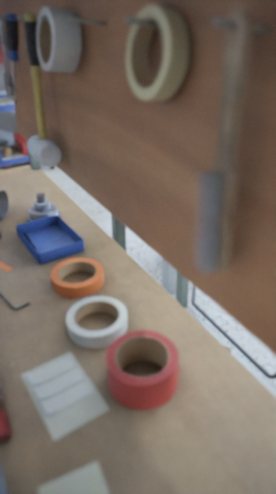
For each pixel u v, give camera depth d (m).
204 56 0.437
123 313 0.679
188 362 0.615
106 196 0.795
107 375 0.565
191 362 0.615
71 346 0.647
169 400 0.555
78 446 0.497
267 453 0.488
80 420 0.528
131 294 0.764
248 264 0.464
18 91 1.189
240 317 0.506
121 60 0.599
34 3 0.867
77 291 0.749
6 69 1.080
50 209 1.034
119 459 0.483
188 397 0.559
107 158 0.741
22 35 1.006
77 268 0.830
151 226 0.656
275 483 0.457
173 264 0.624
